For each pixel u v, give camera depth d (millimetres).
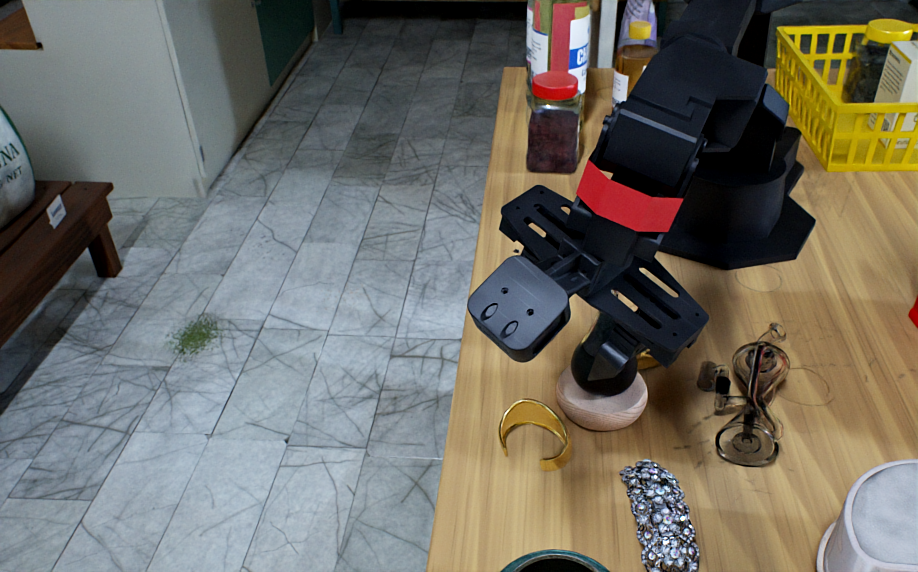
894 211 1054
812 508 683
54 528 1690
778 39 1312
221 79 2816
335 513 1702
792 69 1259
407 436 1871
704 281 939
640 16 1269
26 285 1927
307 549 1634
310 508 1714
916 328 867
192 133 2624
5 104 2611
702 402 783
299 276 2386
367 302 2279
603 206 469
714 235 984
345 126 3193
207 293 2326
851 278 940
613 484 705
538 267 480
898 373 812
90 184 2271
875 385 799
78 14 2424
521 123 1285
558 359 835
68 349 2141
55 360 2107
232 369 2066
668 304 531
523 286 477
